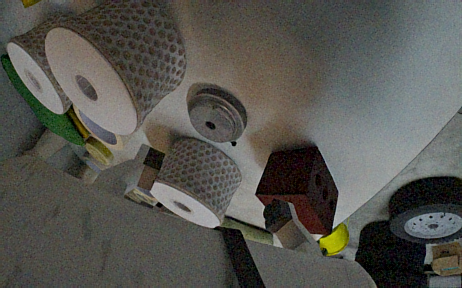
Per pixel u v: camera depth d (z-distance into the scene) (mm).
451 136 904
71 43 114
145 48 136
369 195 208
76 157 643
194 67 181
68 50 120
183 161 241
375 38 108
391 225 1355
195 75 188
